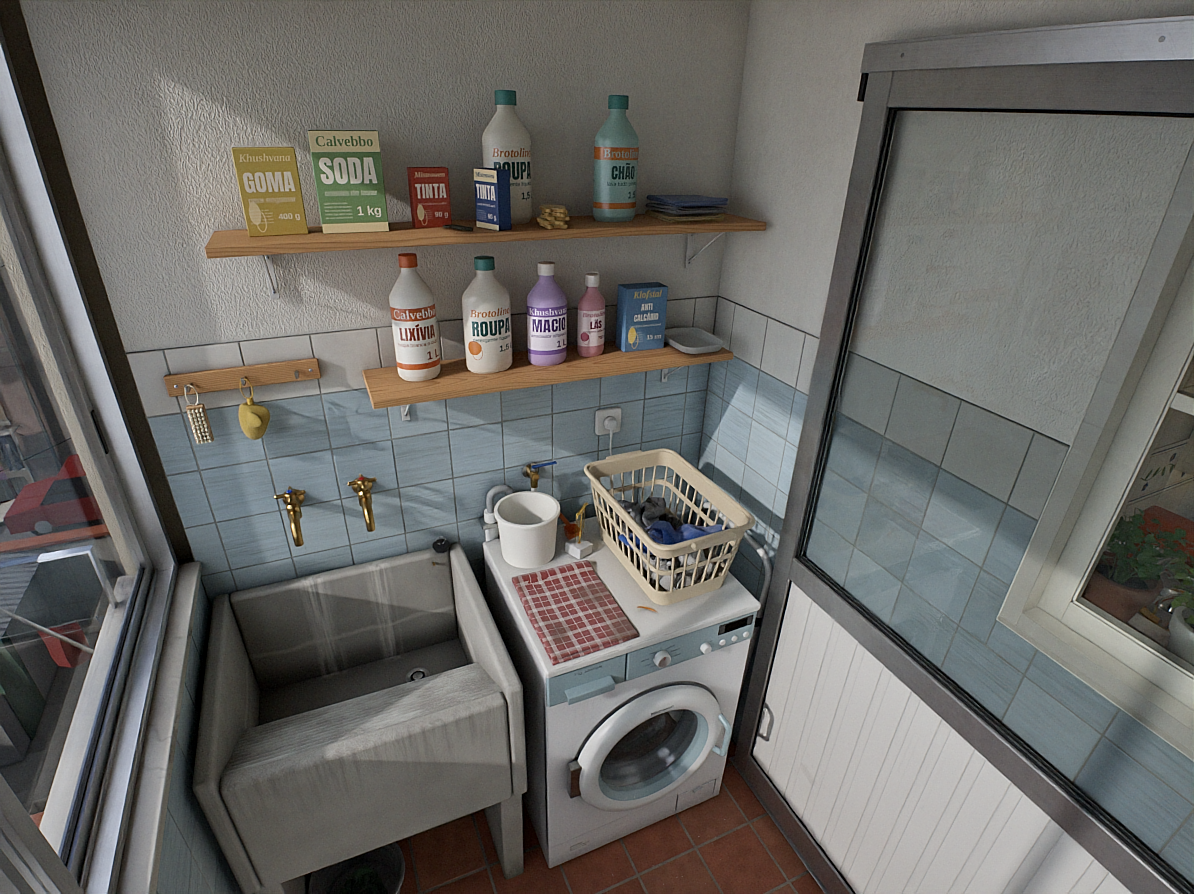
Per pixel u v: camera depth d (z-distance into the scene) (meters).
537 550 1.712
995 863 1.245
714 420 1.999
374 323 1.499
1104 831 1.020
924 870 1.433
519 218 1.415
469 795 1.478
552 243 1.594
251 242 1.157
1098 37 0.833
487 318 1.457
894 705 1.437
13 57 1.072
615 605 1.607
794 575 1.683
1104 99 0.849
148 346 1.321
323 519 1.658
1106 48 0.827
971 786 1.275
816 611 1.643
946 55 1.038
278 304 1.393
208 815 1.184
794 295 1.579
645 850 1.886
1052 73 0.904
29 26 1.029
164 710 1.164
